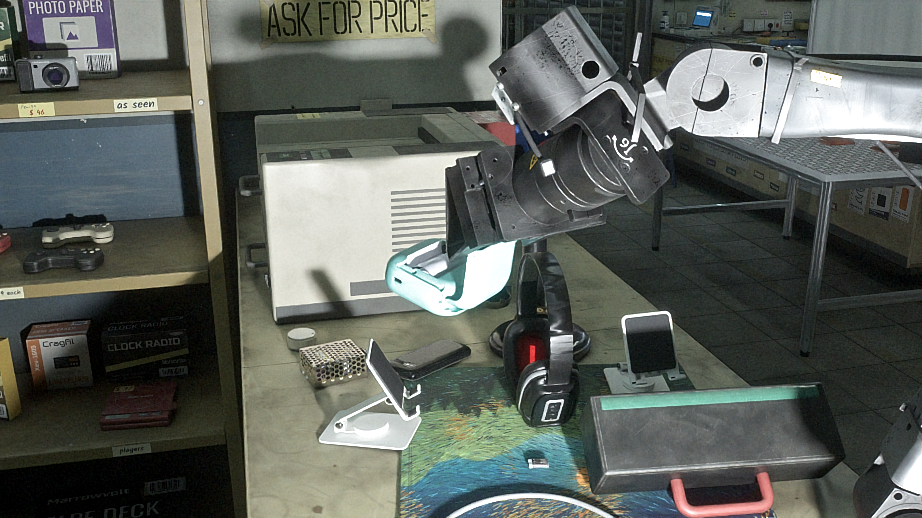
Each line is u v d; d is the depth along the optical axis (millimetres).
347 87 2086
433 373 1156
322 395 1104
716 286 4069
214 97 1984
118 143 1997
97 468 2231
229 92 2023
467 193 689
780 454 861
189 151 2042
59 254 1733
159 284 1708
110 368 2036
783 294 3972
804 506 877
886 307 3821
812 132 568
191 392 2011
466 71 2144
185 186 2065
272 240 1271
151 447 1810
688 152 6011
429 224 1322
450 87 2147
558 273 971
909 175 701
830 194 3144
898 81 546
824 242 3202
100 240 1876
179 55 1971
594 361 1197
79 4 1785
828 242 4677
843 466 946
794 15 6698
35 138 1950
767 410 886
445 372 1159
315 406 1077
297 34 2018
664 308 3817
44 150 1962
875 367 3261
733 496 890
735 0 6538
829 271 4261
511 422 1034
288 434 1014
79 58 1818
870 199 4267
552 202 654
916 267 4090
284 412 1063
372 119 1591
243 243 1687
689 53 584
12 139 1938
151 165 2031
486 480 920
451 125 1504
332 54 2053
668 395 885
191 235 1937
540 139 695
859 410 2951
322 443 995
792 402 893
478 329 1300
